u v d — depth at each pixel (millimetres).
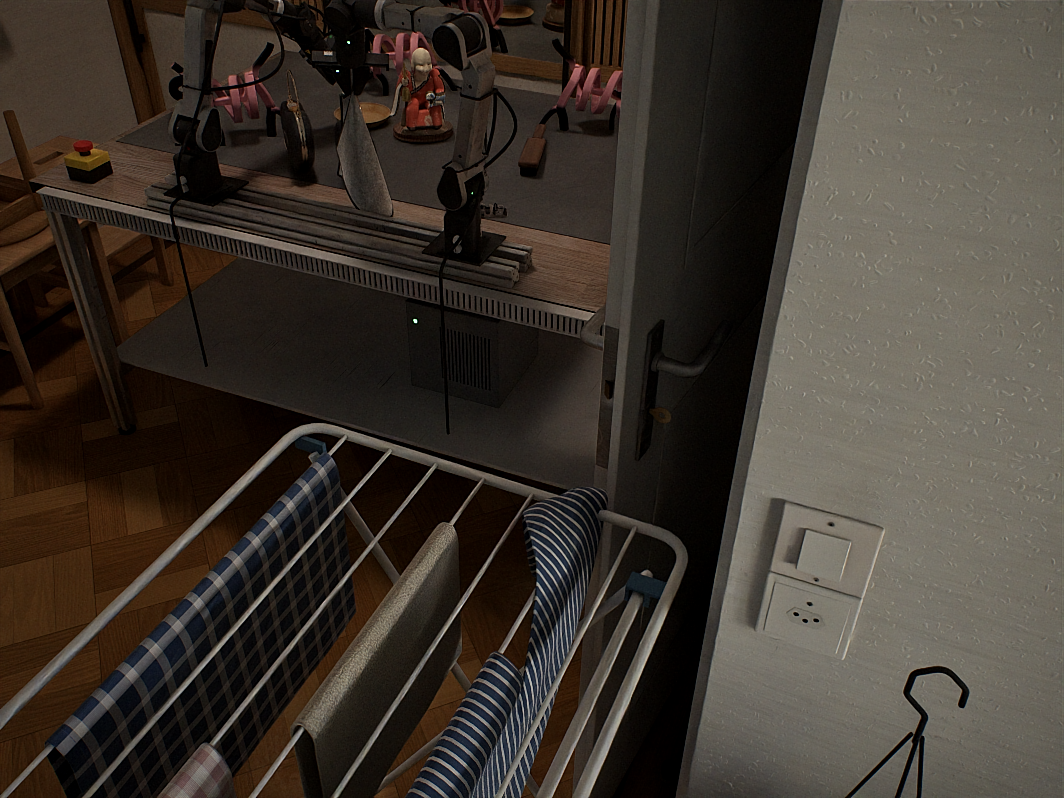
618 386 1184
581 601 1182
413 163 2402
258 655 1215
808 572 914
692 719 1229
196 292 2900
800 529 898
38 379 2943
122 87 3445
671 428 1421
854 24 652
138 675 1010
